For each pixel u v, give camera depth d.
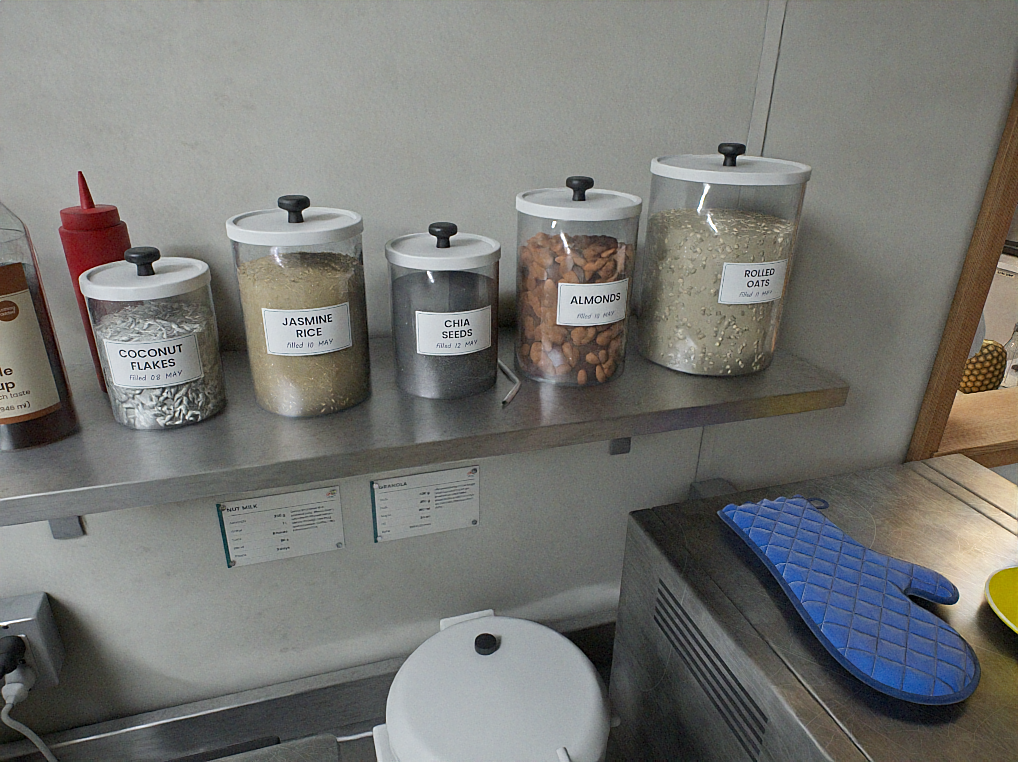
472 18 0.727
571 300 0.675
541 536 1.044
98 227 0.619
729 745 0.696
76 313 0.728
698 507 0.873
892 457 1.212
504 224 0.829
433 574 1.011
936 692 0.592
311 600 0.965
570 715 0.793
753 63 0.841
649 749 0.880
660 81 0.815
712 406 0.688
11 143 0.652
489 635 0.884
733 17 0.810
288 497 0.888
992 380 2.038
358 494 0.919
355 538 0.945
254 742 0.901
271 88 0.698
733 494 0.902
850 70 0.884
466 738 0.762
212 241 0.739
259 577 0.925
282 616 0.961
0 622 0.790
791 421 1.103
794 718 0.593
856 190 0.961
